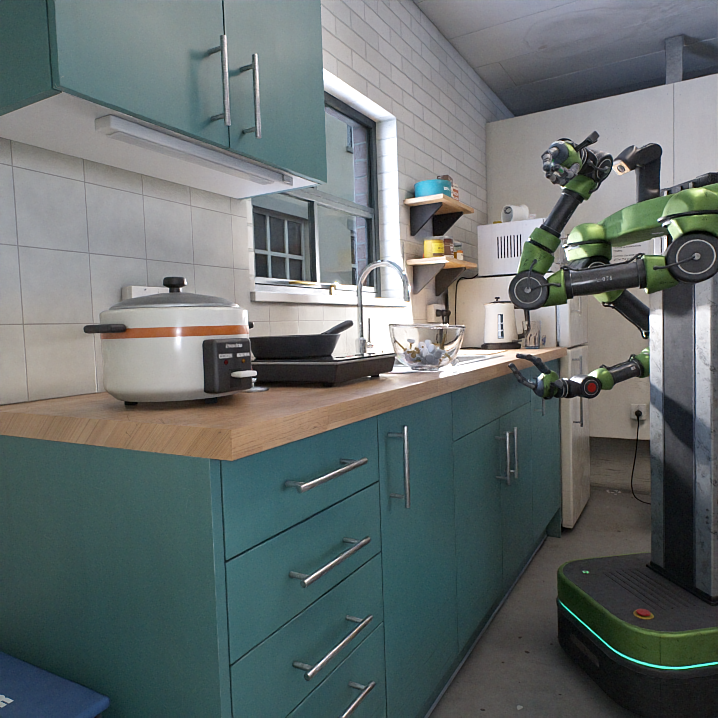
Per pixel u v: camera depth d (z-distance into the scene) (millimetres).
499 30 2986
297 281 2014
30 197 1125
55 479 920
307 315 1933
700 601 1570
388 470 1188
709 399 1532
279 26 1330
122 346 936
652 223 1513
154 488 804
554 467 2623
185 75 1083
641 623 1466
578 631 1658
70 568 915
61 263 1180
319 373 1194
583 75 3570
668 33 3085
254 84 1194
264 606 843
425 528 1353
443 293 3016
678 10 2858
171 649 808
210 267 1544
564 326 2703
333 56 2092
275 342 1298
